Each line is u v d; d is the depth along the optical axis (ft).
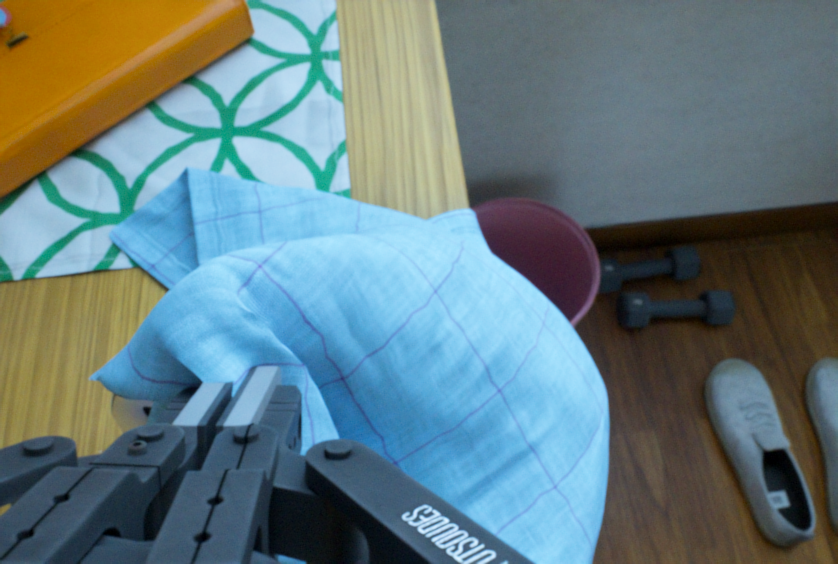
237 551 0.295
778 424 3.174
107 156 1.066
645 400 3.437
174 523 0.313
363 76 1.138
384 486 0.379
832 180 3.473
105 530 0.350
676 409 3.412
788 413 3.388
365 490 0.374
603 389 0.920
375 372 0.660
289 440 0.485
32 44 1.063
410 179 1.037
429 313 0.696
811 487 3.219
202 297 0.533
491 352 0.755
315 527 0.405
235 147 1.071
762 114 2.956
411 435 0.721
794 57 2.669
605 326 3.632
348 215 0.906
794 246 3.830
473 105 2.714
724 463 3.282
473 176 3.122
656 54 2.581
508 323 0.793
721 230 3.754
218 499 0.336
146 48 1.053
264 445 0.422
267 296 0.572
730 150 3.161
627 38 2.496
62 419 0.874
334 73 1.139
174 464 0.418
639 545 3.121
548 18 2.377
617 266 3.610
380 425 0.700
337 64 1.148
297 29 1.189
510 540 0.768
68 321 0.939
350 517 0.371
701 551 3.102
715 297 3.506
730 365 3.365
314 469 0.397
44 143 1.008
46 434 0.865
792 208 3.639
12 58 1.050
